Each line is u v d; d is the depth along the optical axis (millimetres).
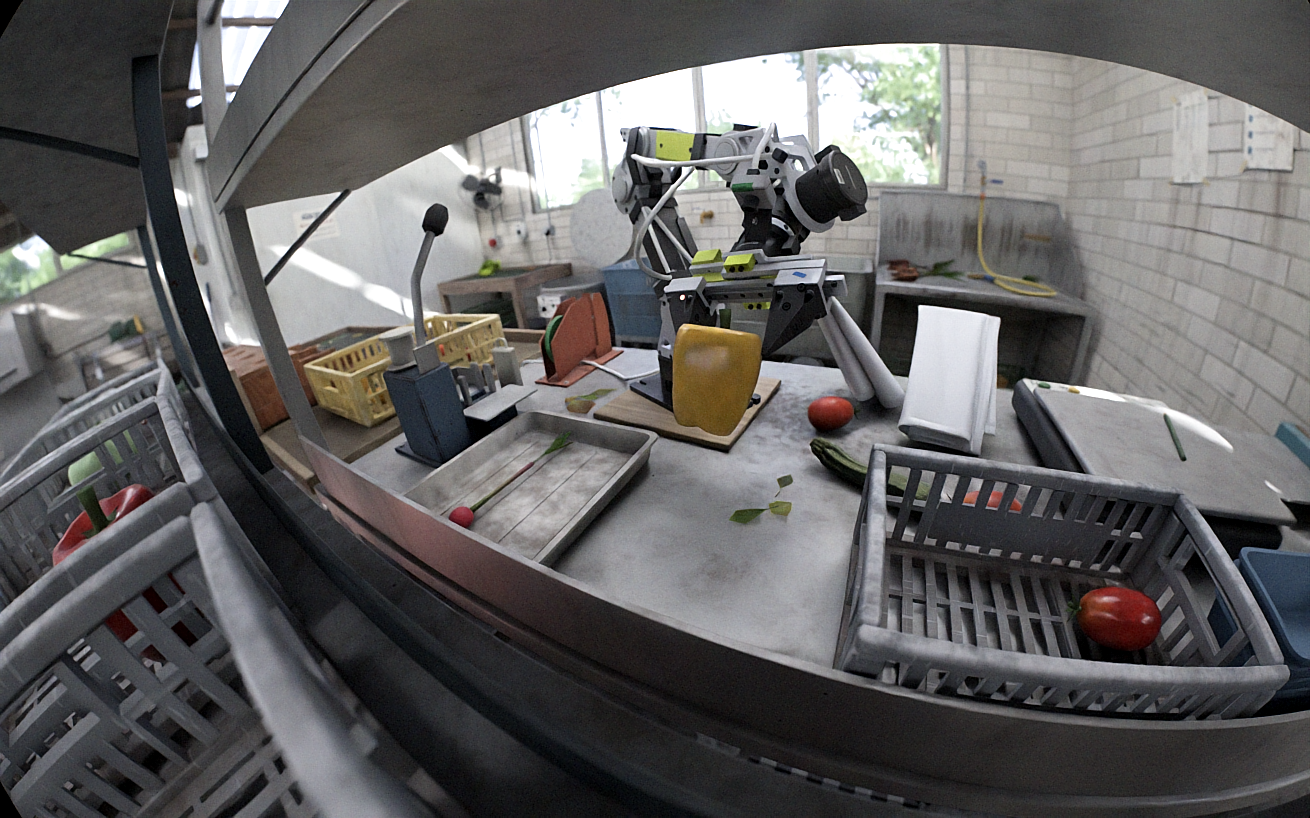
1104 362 1250
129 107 196
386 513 393
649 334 2432
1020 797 156
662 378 683
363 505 434
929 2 144
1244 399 510
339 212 2256
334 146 290
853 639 200
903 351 2352
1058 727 129
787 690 203
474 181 2879
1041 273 1738
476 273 3356
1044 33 140
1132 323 1055
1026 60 1327
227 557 92
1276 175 306
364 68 170
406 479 553
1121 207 1066
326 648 183
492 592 334
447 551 342
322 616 203
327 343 1526
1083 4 98
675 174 597
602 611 250
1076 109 1286
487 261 3289
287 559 246
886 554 351
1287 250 327
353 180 454
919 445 526
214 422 364
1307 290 282
